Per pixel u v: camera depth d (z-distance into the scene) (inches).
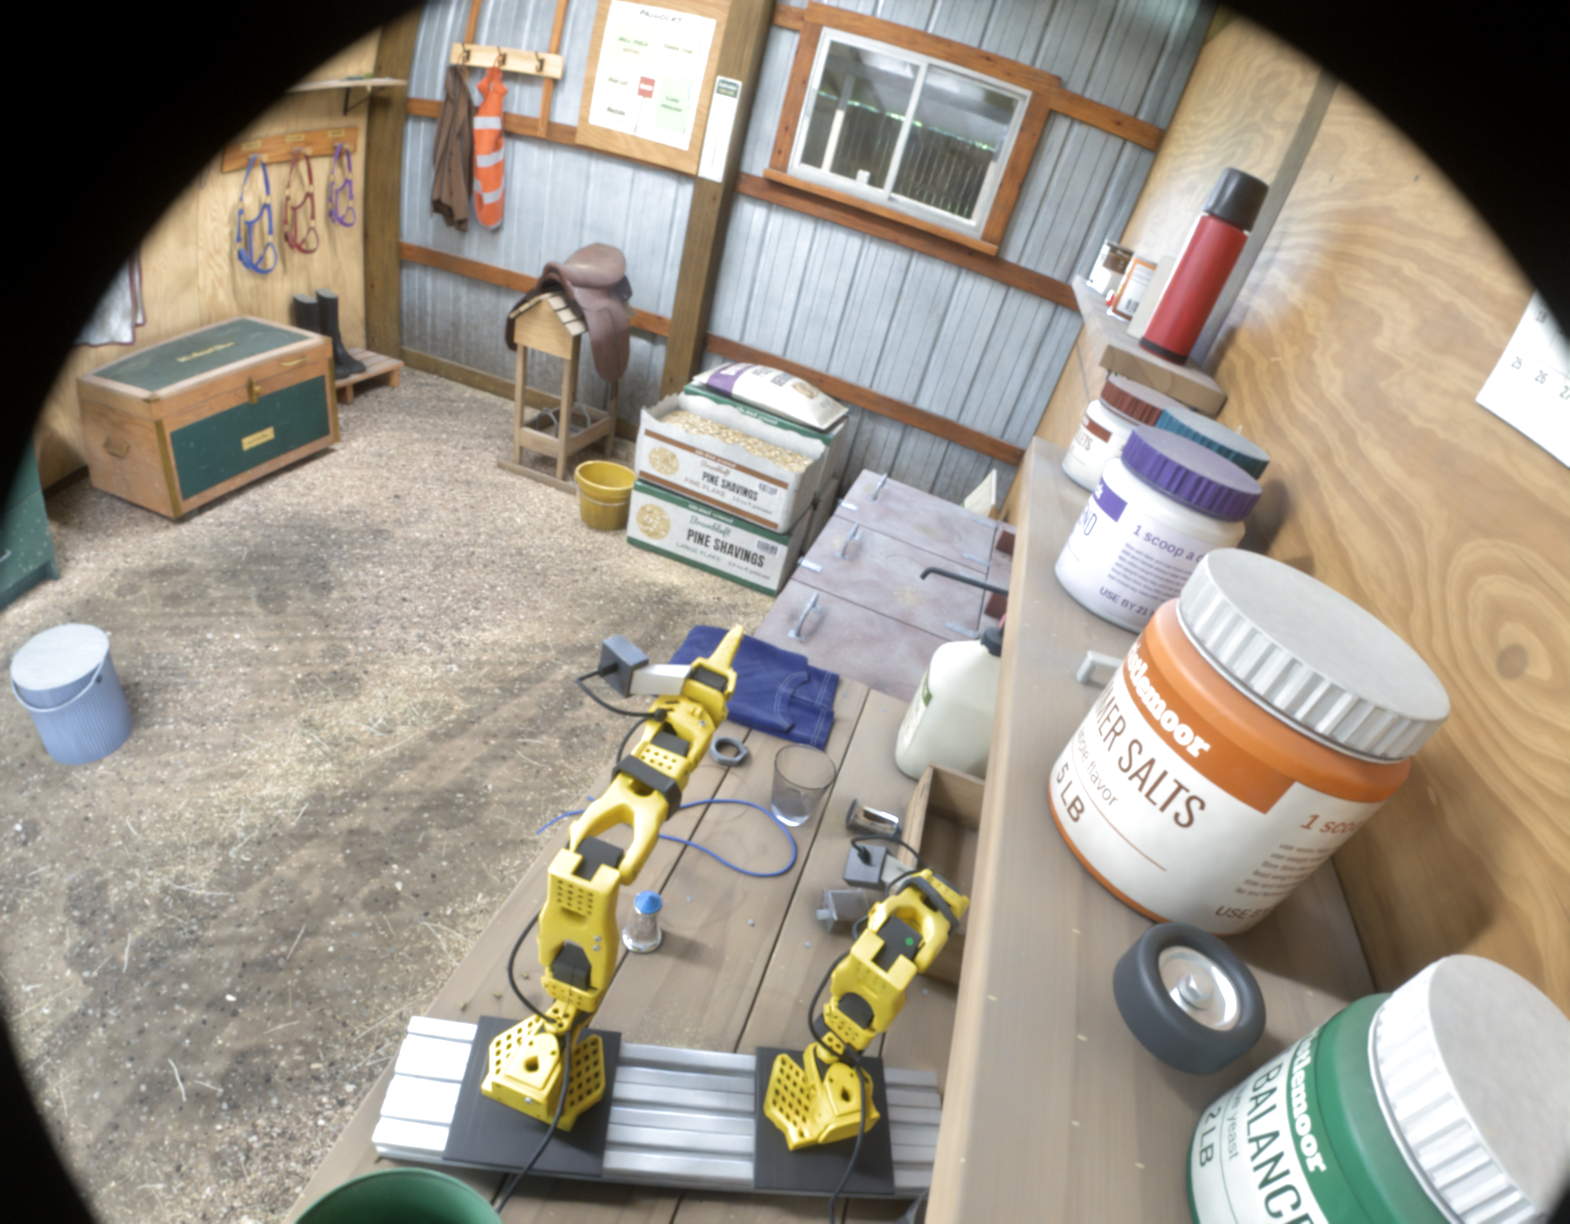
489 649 97.64
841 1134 25.99
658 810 24.04
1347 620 13.22
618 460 148.82
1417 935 14.49
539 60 112.79
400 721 84.53
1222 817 12.60
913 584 76.15
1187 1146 11.13
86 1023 51.51
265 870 66.58
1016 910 13.80
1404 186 23.75
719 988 32.73
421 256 141.01
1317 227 32.23
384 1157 24.19
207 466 97.92
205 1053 53.81
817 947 35.69
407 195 135.12
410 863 71.94
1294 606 12.76
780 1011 32.74
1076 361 110.91
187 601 88.12
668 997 31.76
